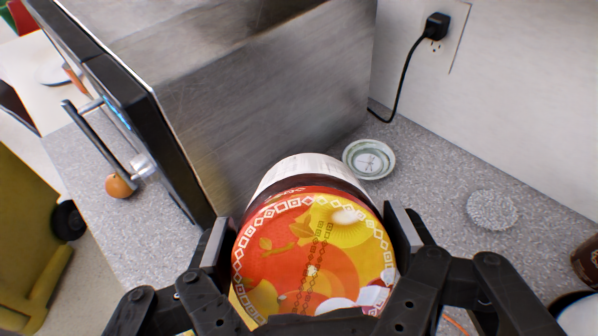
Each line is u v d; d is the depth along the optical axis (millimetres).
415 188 571
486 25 464
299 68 446
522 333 91
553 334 90
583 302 373
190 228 555
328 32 446
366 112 701
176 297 122
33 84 1154
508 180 567
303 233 138
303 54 436
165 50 362
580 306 371
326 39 451
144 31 393
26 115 1190
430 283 110
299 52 429
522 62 457
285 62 422
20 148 2070
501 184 563
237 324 98
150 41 377
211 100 375
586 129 445
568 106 446
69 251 1529
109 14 429
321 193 134
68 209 1529
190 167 414
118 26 406
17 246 1307
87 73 363
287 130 505
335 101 552
